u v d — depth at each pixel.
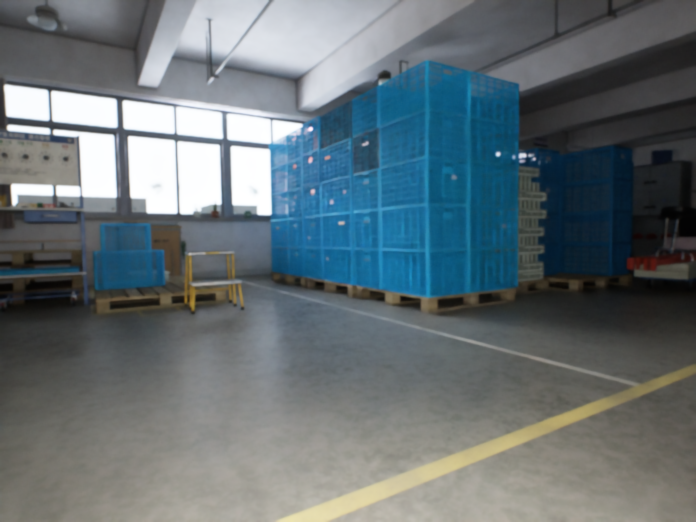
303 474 1.126
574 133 11.099
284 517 0.954
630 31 5.191
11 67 5.330
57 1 4.786
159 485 1.086
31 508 1.000
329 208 4.713
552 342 2.454
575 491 1.034
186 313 3.595
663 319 3.051
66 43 5.611
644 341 2.445
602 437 1.305
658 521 0.922
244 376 1.933
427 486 1.064
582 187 5.132
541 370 1.954
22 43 5.377
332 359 2.180
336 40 5.839
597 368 1.970
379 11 5.102
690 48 6.265
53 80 5.422
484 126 3.674
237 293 4.850
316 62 6.564
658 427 1.366
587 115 8.358
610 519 0.931
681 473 1.104
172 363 2.152
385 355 2.238
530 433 1.337
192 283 3.581
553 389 1.713
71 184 4.415
